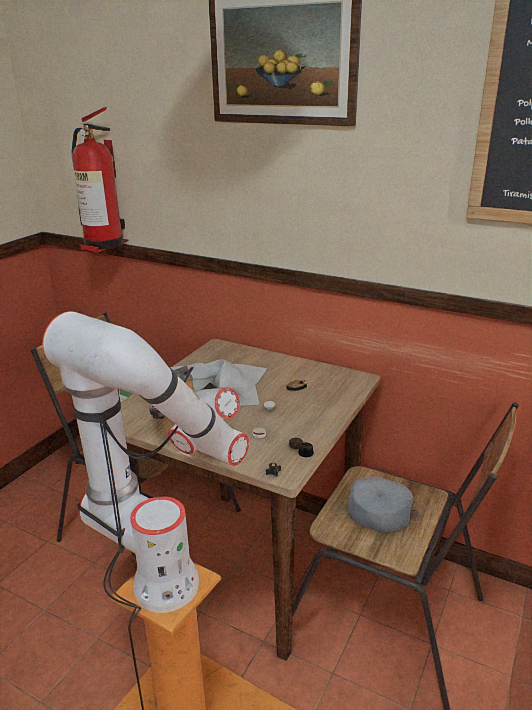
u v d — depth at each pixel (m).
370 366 2.118
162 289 2.443
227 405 1.495
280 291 2.172
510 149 1.618
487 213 1.703
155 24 1.983
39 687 1.854
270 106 1.886
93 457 1.246
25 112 2.412
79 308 2.733
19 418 2.740
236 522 2.500
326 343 2.167
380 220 1.885
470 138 1.666
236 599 2.144
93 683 1.863
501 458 1.488
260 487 1.581
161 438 1.749
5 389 2.636
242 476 1.597
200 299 2.368
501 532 2.135
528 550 2.111
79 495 2.672
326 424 1.802
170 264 2.351
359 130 1.803
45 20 2.187
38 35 2.229
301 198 1.984
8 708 1.795
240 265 2.193
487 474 1.571
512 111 1.579
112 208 2.262
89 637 2.012
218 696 1.805
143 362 1.085
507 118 1.592
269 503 2.603
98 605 2.130
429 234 1.828
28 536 2.446
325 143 1.870
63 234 2.590
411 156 1.761
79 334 1.114
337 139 1.846
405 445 2.181
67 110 2.306
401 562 1.685
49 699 1.818
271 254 2.127
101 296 2.632
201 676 1.496
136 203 2.327
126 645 1.982
